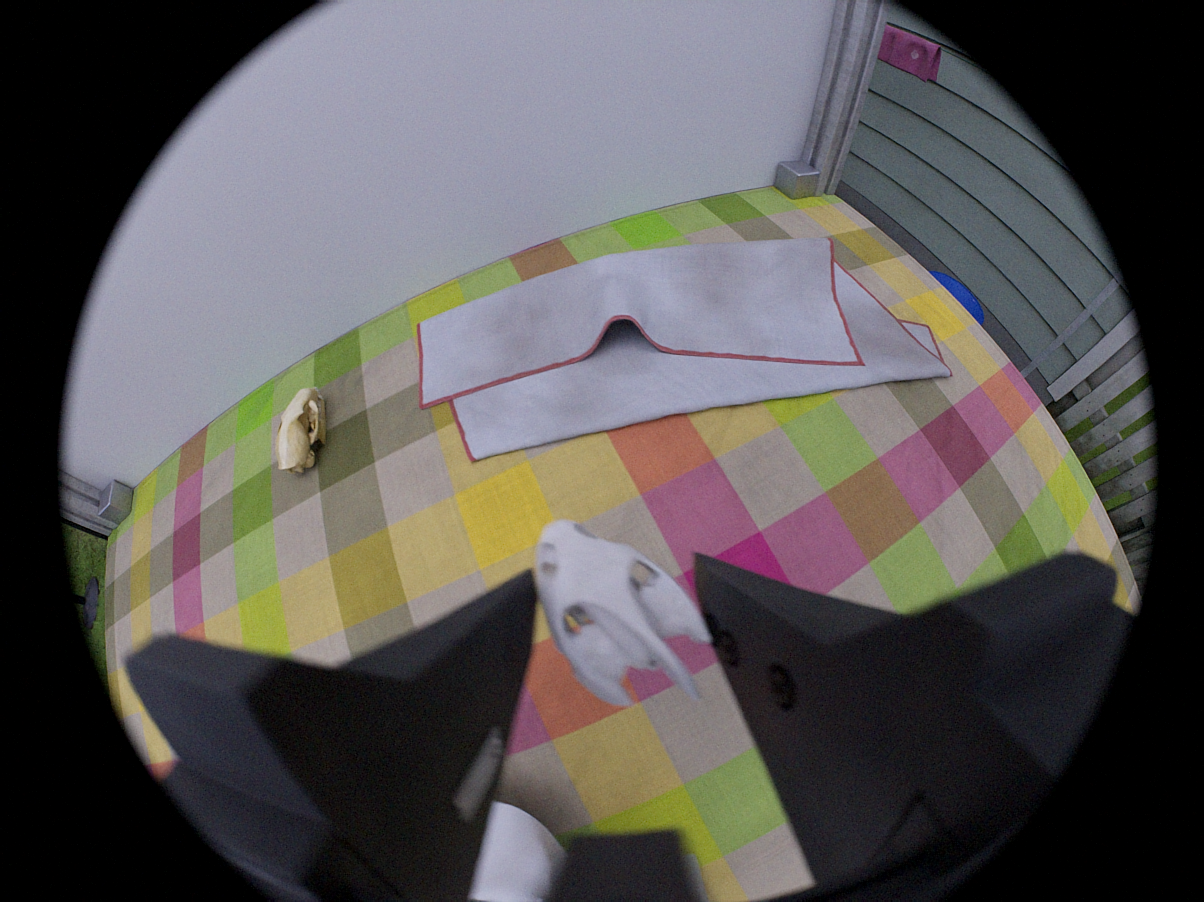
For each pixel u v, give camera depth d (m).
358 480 0.267
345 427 0.288
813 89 0.283
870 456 0.249
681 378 0.274
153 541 0.258
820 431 0.259
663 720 0.195
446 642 0.056
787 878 0.145
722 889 0.147
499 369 0.293
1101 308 0.615
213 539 0.255
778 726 0.055
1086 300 0.660
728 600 0.074
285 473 0.275
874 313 0.301
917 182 1.094
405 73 0.172
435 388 0.293
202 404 0.289
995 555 0.210
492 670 0.067
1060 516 0.212
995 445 0.244
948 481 0.236
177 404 0.267
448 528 0.248
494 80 0.205
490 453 0.262
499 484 0.258
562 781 0.183
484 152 0.255
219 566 0.244
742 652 0.068
